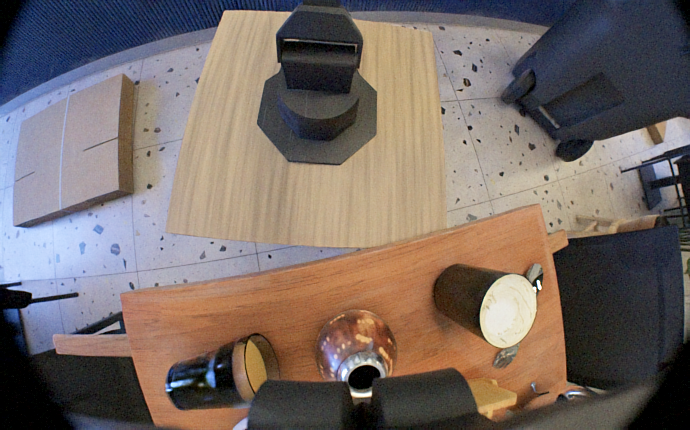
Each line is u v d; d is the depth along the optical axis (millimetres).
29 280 717
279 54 256
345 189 373
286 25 231
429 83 443
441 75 1303
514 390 276
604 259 437
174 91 1074
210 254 933
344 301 284
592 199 1276
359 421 53
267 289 275
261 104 379
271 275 280
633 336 345
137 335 234
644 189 1415
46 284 742
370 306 286
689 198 887
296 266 300
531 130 1312
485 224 332
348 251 1014
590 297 465
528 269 325
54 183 781
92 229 862
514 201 1180
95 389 342
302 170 371
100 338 287
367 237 361
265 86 387
